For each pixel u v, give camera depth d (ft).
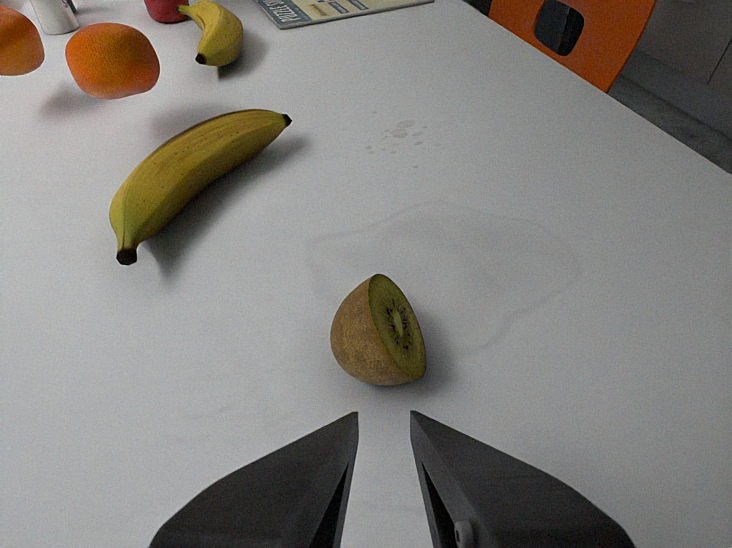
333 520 0.352
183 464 0.622
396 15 1.841
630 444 0.624
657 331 0.751
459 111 1.280
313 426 0.655
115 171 1.120
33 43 1.245
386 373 0.606
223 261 0.892
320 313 0.797
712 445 0.620
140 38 1.082
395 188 1.041
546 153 1.123
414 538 0.553
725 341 0.734
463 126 1.223
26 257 0.916
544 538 0.210
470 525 0.247
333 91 1.388
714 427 0.638
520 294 0.814
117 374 0.723
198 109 1.332
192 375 0.718
